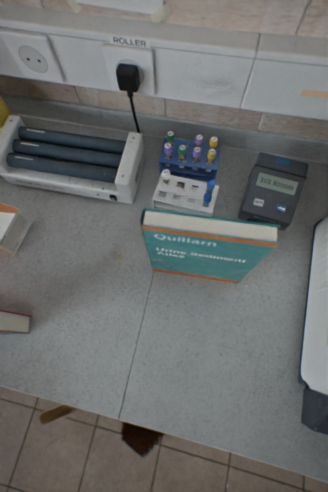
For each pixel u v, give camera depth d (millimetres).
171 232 368
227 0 406
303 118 559
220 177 649
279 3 396
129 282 585
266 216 566
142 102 615
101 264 600
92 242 617
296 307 552
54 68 526
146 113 643
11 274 604
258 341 536
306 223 604
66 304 578
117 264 598
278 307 553
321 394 441
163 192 619
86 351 547
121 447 1270
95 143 599
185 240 388
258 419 496
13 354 553
